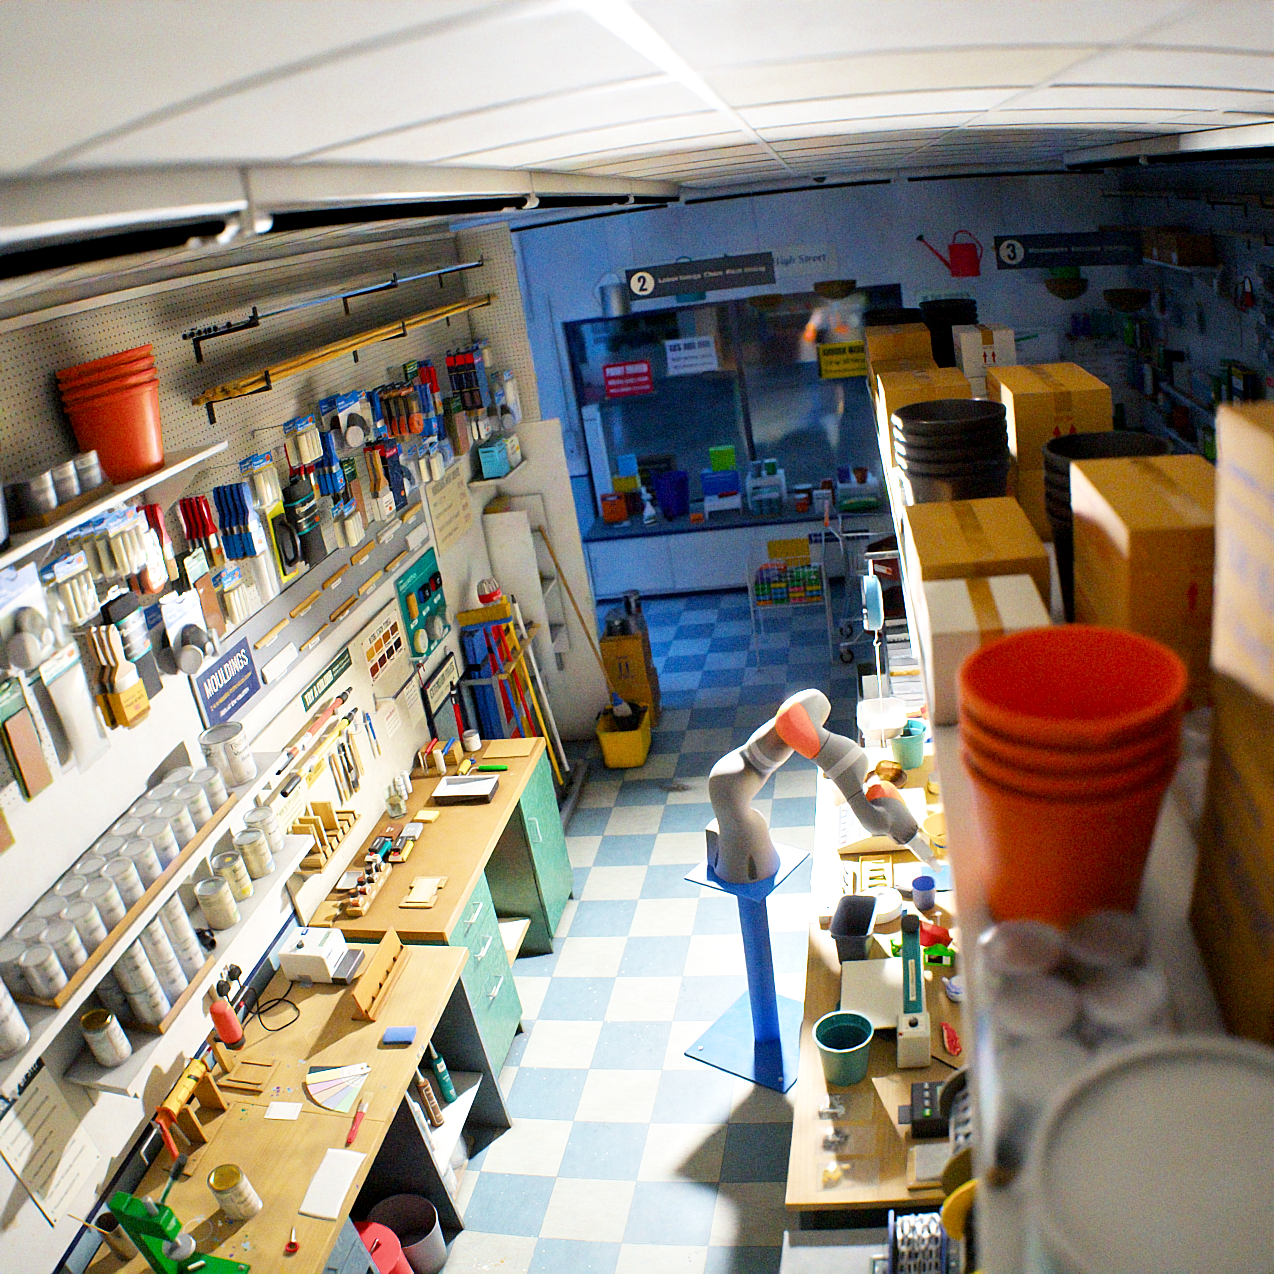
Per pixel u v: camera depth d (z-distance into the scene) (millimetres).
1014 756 1188
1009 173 6502
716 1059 4096
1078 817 1169
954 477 2506
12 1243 2049
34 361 2552
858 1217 2383
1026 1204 707
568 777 6369
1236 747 1072
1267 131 2380
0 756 2372
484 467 5919
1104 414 2552
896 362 4243
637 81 1303
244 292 3672
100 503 2453
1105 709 1369
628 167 3336
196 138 1026
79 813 2687
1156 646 1273
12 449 2472
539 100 1338
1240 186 5173
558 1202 3503
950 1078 1918
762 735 3527
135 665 2750
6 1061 2015
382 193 1778
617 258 8795
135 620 2759
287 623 3894
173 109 850
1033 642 1383
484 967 4032
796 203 8360
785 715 3363
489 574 6204
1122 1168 711
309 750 3993
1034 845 1227
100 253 1036
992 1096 1071
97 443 2629
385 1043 3150
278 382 3920
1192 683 1597
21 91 584
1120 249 5451
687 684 7528
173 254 2725
